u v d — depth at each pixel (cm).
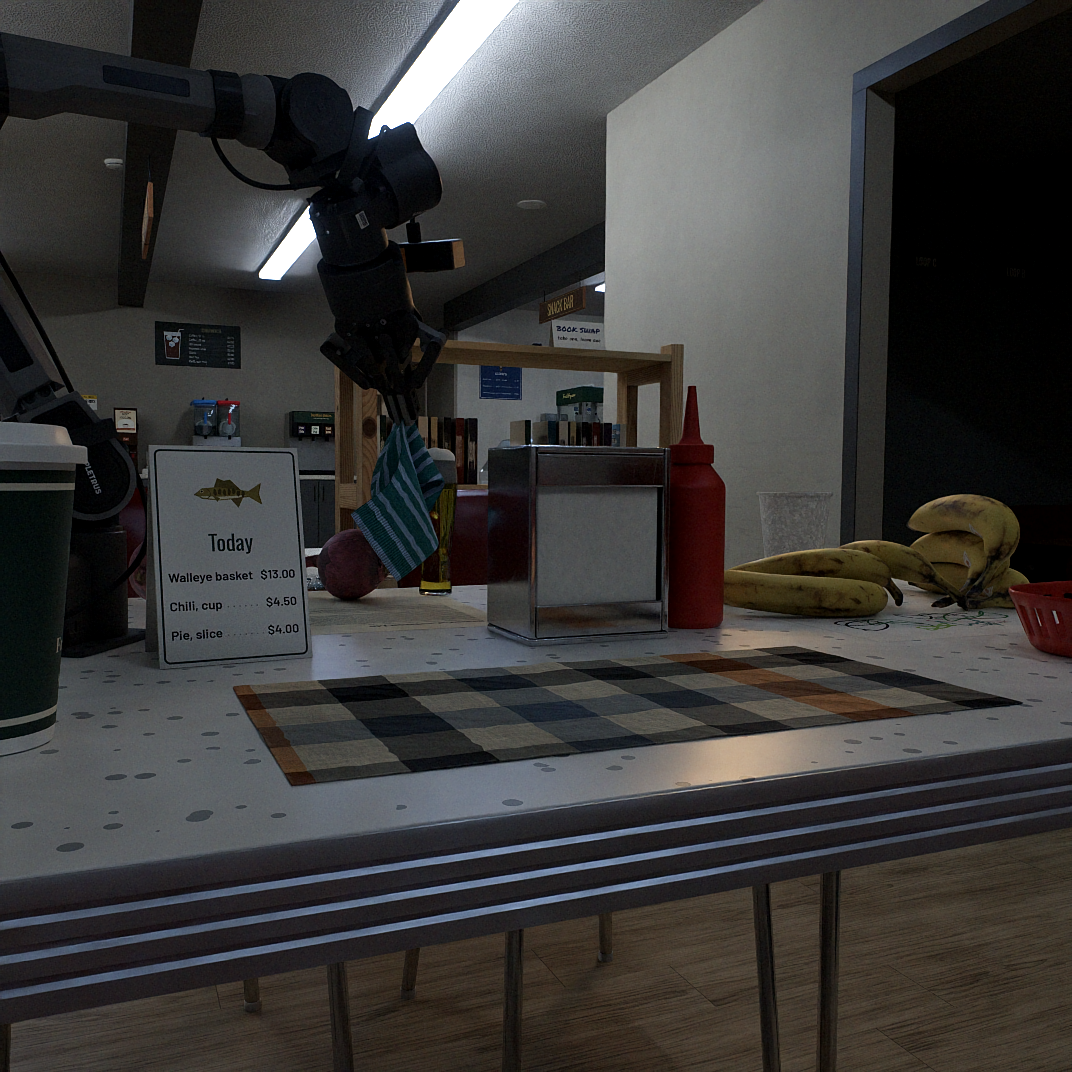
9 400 69.0
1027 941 189.4
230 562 67.2
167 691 57.5
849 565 92.4
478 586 115.1
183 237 773.2
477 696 56.1
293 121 78.3
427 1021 159.9
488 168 595.9
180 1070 146.2
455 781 40.8
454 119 515.1
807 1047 153.4
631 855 39.3
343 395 262.8
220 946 33.1
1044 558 534.4
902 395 578.4
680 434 274.3
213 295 972.0
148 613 69.5
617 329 500.3
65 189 646.1
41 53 68.5
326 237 83.8
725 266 412.1
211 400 930.6
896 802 44.3
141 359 950.0
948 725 50.9
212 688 58.4
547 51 432.4
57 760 43.4
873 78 330.4
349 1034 117.2
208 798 38.4
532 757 44.2
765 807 41.7
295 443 977.3
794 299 371.2
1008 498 616.5
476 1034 156.3
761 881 41.7
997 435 609.6
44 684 45.2
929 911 202.3
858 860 43.7
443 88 474.3
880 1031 158.0
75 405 69.3
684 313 442.0
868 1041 155.1
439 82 451.4
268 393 998.2
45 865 31.7
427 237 767.4
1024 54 431.9
